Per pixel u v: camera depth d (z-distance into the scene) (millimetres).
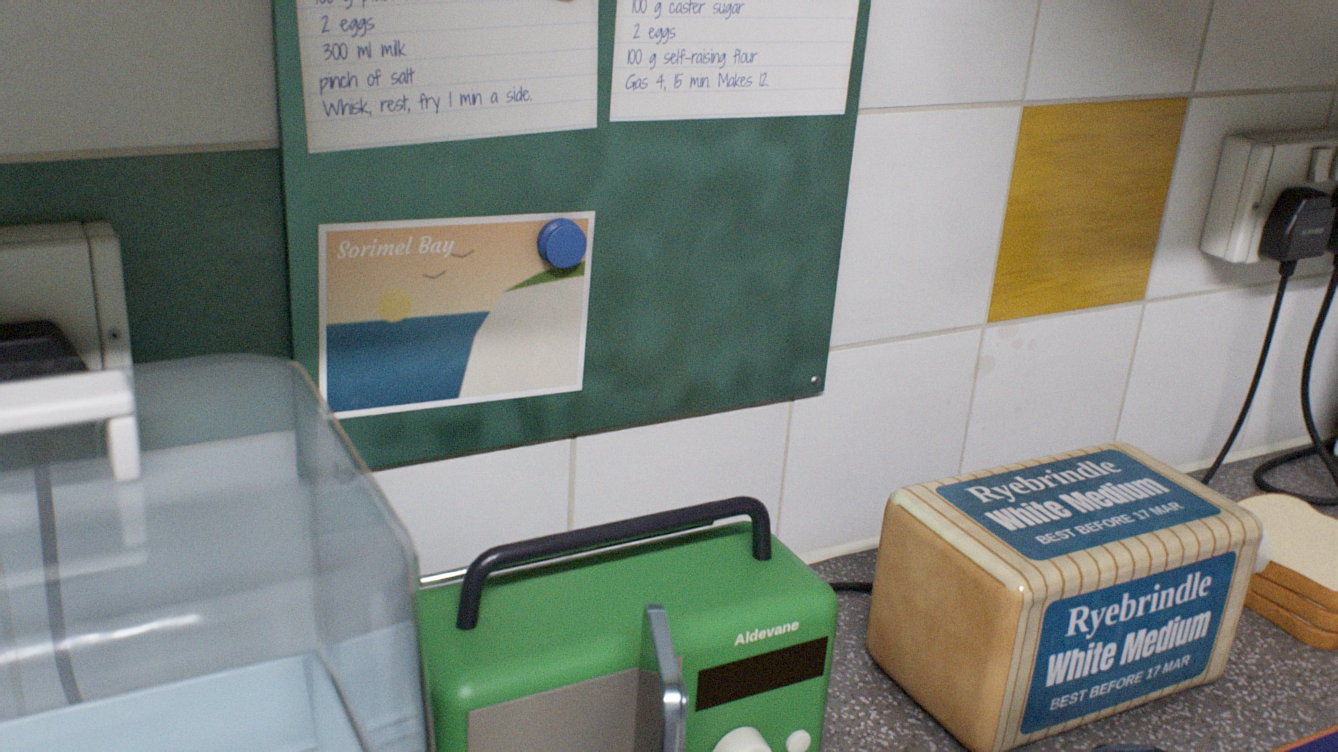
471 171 661
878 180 796
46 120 569
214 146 607
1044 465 779
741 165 736
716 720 634
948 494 738
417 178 649
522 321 707
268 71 604
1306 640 831
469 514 749
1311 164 927
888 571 745
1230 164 924
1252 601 863
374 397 683
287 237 630
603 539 610
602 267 718
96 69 570
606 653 590
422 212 657
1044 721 709
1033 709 699
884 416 874
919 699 737
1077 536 703
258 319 646
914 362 869
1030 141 843
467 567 630
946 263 848
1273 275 1014
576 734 593
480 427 720
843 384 846
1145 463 790
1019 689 685
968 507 725
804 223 772
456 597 618
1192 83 894
